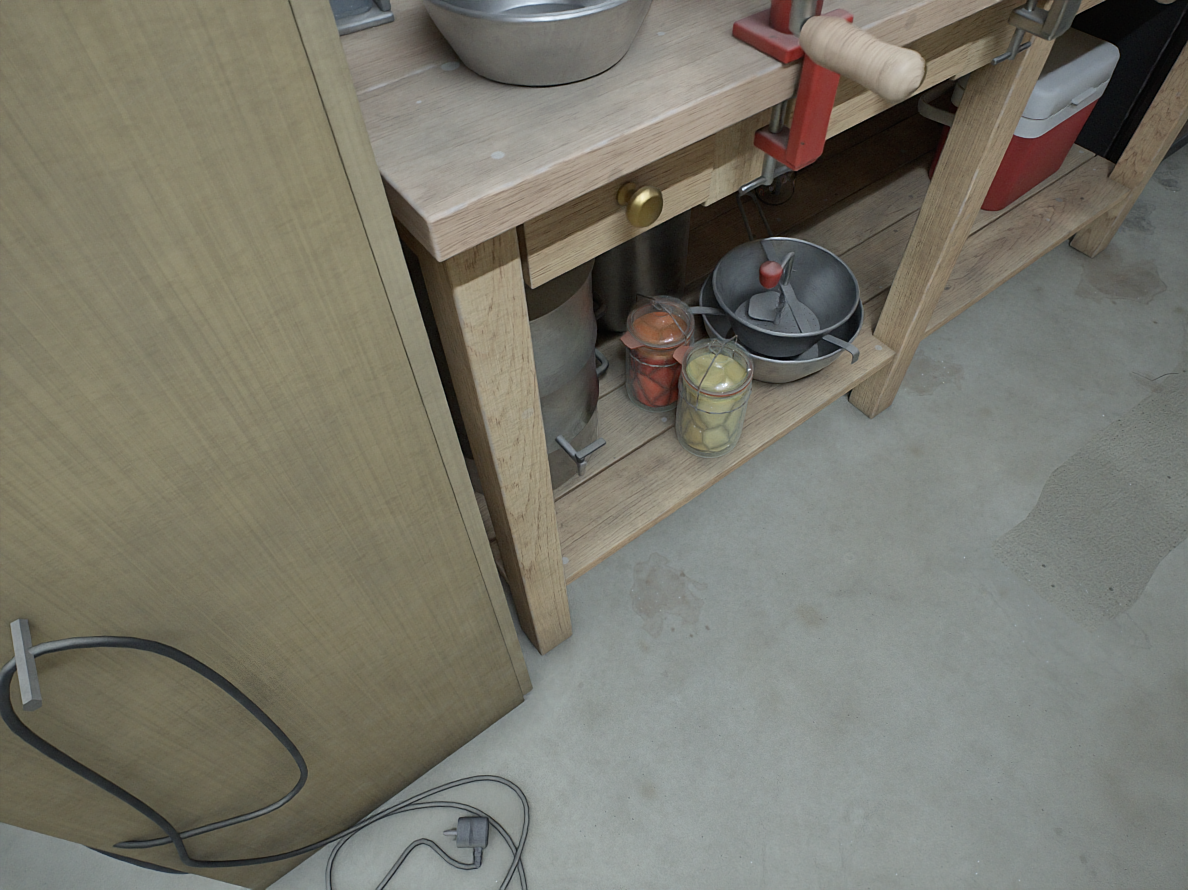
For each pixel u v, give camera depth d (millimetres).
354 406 499
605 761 1048
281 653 634
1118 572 1196
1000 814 991
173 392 407
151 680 552
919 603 1176
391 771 960
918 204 1492
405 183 462
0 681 427
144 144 319
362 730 829
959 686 1096
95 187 318
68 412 376
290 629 619
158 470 434
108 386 381
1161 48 1436
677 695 1100
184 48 305
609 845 984
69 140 300
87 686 514
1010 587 1187
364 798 964
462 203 448
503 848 985
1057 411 1396
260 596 567
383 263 439
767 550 1239
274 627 604
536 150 479
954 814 993
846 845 976
